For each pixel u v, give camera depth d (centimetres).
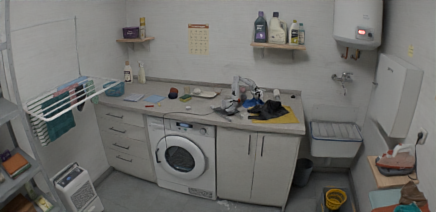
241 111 181.4
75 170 148.8
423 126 95.5
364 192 164.7
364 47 150.3
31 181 116.6
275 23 190.7
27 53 120.2
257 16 205.6
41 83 136.7
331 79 204.4
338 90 205.5
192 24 222.9
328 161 209.6
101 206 164.7
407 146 94.3
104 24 205.2
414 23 111.7
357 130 197.2
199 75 236.9
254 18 206.9
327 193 170.7
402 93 109.1
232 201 198.8
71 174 143.1
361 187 175.3
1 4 87.7
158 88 227.9
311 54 203.0
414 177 89.5
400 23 133.8
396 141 128.9
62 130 132.1
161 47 238.6
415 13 108.8
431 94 90.7
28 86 123.6
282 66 213.3
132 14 236.1
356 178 195.0
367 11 139.4
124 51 244.1
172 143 183.4
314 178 224.1
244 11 207.2
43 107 114.2
